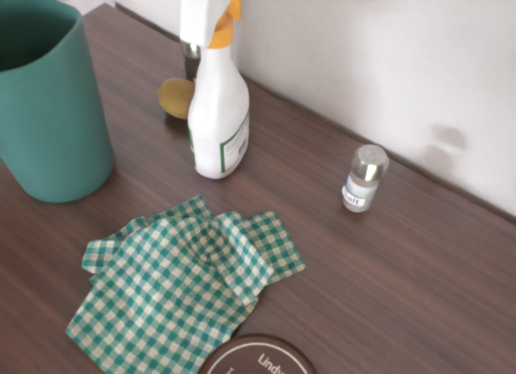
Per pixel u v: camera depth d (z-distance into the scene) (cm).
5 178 53.1
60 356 42.0
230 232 46.0
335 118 58.8
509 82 42.1
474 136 47.9
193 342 42.6
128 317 43.5
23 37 46.1
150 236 45.4
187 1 36.7
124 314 43.7
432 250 48.4
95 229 49.4
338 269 47.0
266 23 55.7
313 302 45.0
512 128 44.8
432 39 43.9
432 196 52.3
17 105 39.3
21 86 38.0
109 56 65.3
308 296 45.3
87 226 49.6
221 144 48.2
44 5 43.0
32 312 44.3
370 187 47.1
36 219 50.1
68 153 45.8
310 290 45.7
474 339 43.3
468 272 47.1
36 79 38.3
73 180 48.8
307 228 49.7
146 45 66.8
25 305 44.7
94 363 41.7
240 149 52.6
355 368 41.6
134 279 44.3
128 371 41.2
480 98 44.8
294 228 49.7
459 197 52.2
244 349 38.7
